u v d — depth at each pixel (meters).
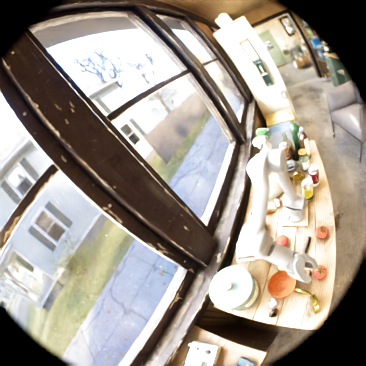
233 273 0.475
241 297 0.382
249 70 1.533
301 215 0.537
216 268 0.623
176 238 0.558
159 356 0.375
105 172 0.419
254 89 1.706
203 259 0.644
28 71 0.250
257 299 0.436
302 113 2.120
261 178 0.339
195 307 0.522
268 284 0.429
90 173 0.412
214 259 0.668
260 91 1.678
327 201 0.477
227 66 1.529
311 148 0.731
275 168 0.347
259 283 0.492
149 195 0.509
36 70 0.269
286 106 1.605
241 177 0.957
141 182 0.496
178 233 0.568
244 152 1.121
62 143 0.359
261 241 0.313
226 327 0.634
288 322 0.276
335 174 1.070
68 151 0.378
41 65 0.278
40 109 0.294
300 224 0.527
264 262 0.550
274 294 0.393
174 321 0.511
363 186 0.686
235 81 1.640
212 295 0.455
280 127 1.433
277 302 0.373
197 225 0.645
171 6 0.965
